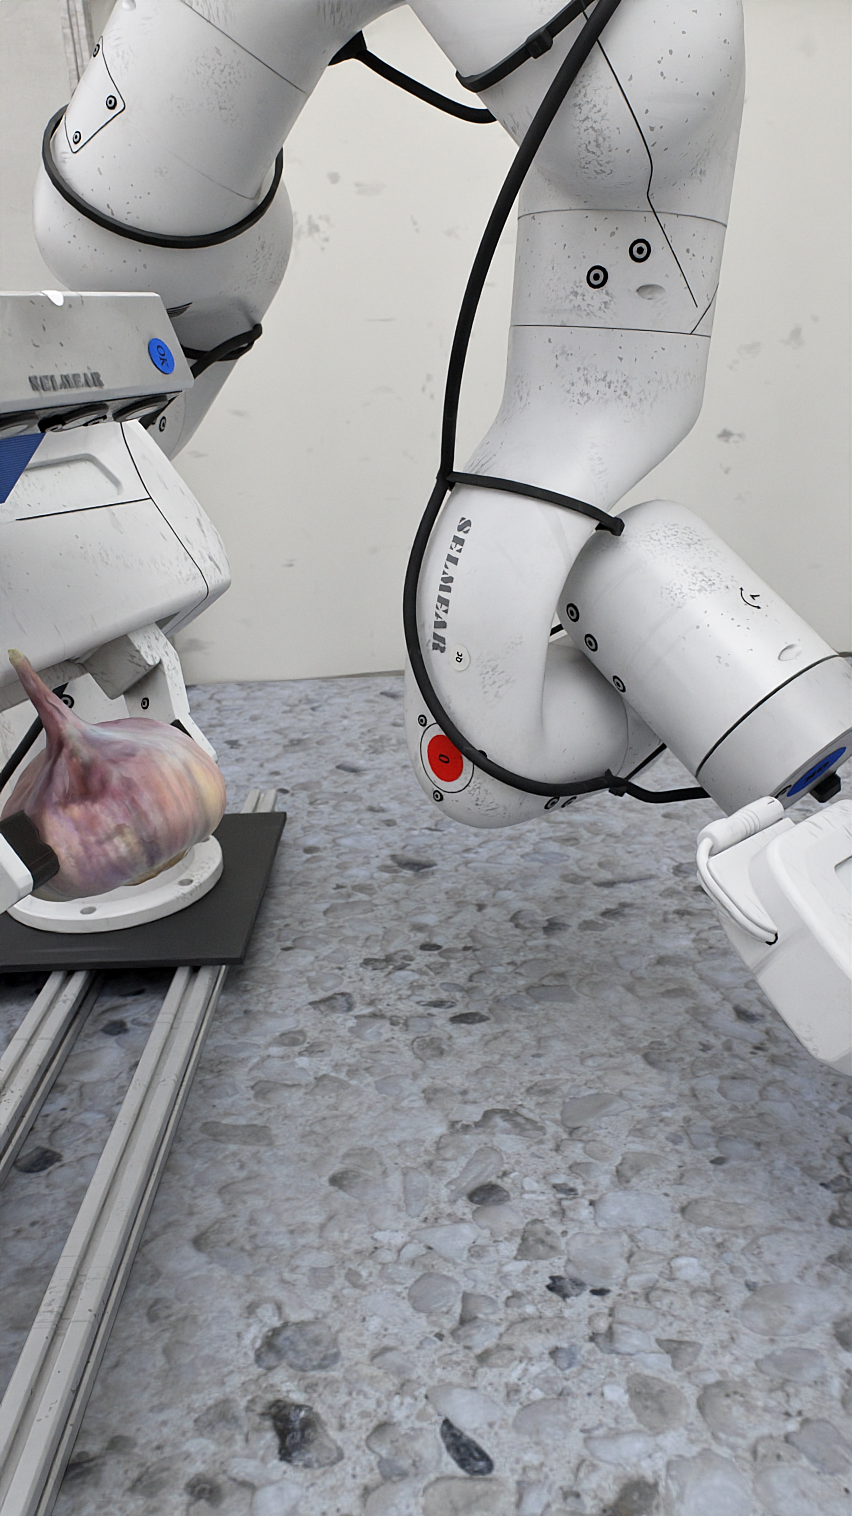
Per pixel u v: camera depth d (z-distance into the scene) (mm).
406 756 879
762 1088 483
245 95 450
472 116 465
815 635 433
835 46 896
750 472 1017
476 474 442
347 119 922
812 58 899
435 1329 375
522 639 427
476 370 984
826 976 342
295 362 986
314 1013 553
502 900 652
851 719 405
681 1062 503
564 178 376
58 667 324
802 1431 335
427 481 1029
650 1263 397
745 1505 315
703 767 434
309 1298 390
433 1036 530
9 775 564
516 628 427
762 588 439
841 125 918
